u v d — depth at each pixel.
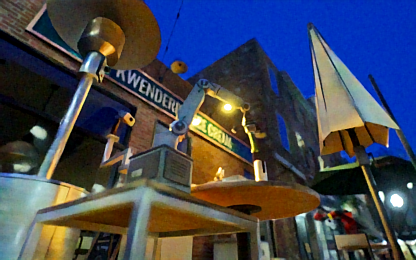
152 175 0.729
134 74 4.018
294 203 0.970
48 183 0.885
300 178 10.046
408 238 25.962
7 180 0.830
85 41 1.456
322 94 1.509
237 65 11.943
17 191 0.821
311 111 17.182
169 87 4.762
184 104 1.021
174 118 4.462
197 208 0.559
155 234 1.025
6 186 0.819
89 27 1.500
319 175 4.229
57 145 1.129
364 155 1.276
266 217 1.246
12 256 0.739
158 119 4.213
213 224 0.843
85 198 0.565
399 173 4.256
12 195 0.810
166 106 4.413
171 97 4.633
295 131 12.202
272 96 10.948
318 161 14.388
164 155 0.756
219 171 1.068
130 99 3.808
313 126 17.323
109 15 1.674
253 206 0.994
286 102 12.868
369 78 3.166
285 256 6.351
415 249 27.371
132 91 3.825
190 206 0.540
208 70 13.584
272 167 7.829
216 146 5.434
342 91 1.388
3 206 0.786
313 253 8.192
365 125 1.489
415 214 26.405
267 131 8.838
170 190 0.500
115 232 0.876
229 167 5.587
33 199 0.834
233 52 12.708
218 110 6.123
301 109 15.787
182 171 0.802
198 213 0.556
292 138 11.261
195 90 1.081
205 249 4.010
